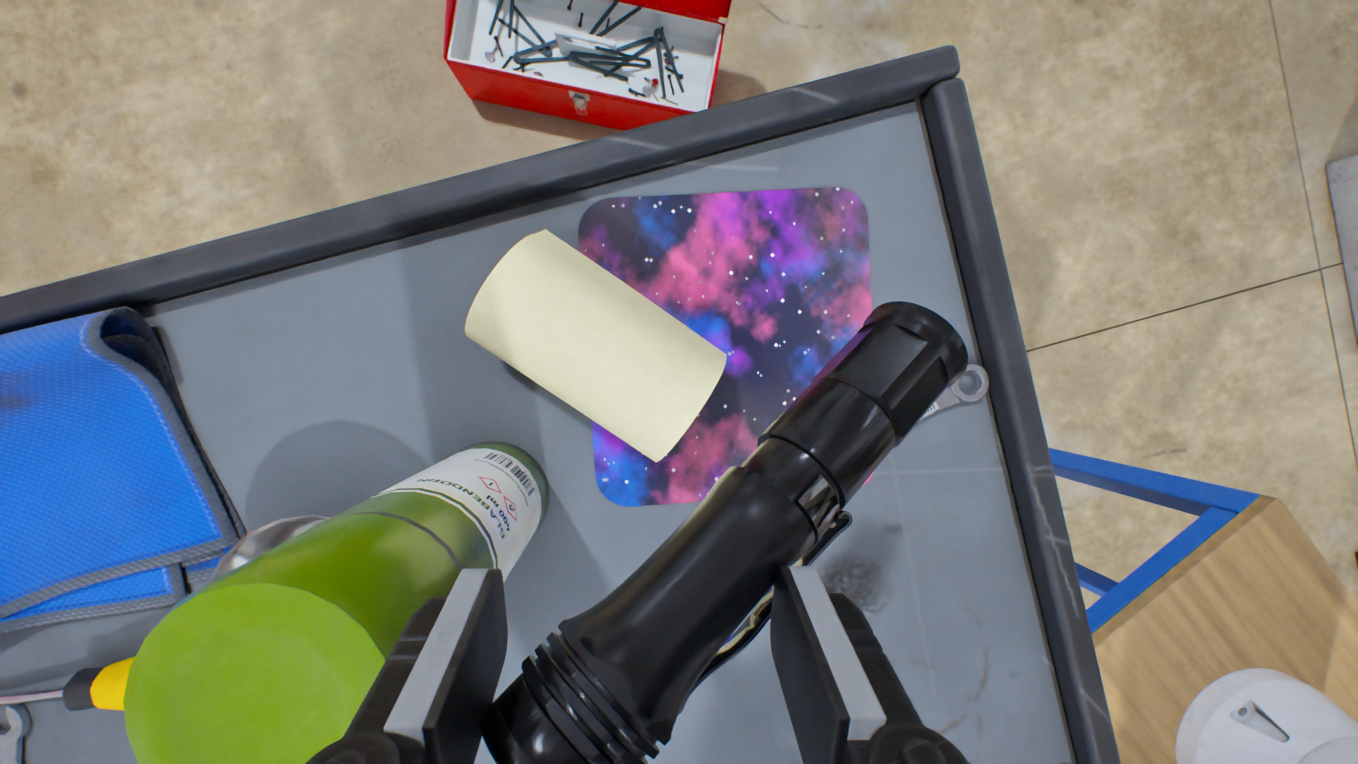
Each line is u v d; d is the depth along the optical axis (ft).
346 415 1.040
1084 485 4.337
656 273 1.043
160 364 1.011
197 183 3.925
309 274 1.021
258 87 3.901
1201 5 4.134
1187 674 1.711
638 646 0.321
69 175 3.887
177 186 3.921
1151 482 2.062
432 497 0.659
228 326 1.021
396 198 0.964
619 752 0.299
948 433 1.090
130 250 3.936
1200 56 4.158
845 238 1.054
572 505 1.069
